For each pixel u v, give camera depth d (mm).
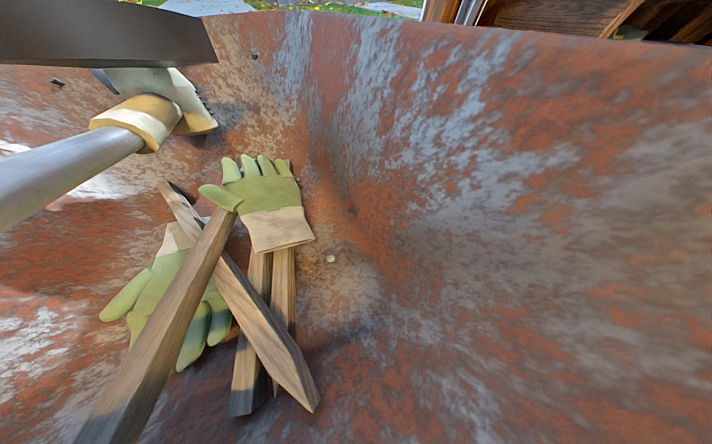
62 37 139
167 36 167
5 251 183
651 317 53
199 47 190
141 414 93
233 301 145
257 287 170
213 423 123
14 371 153
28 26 131
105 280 221
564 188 65
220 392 149
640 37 544
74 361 173
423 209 130
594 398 57
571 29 427
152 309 188
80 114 282
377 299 191
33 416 144
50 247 207
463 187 99
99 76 213
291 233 193
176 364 167
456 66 88
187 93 243
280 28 287
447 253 121
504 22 527
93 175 114
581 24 412
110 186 291
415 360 115
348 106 190
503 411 72
